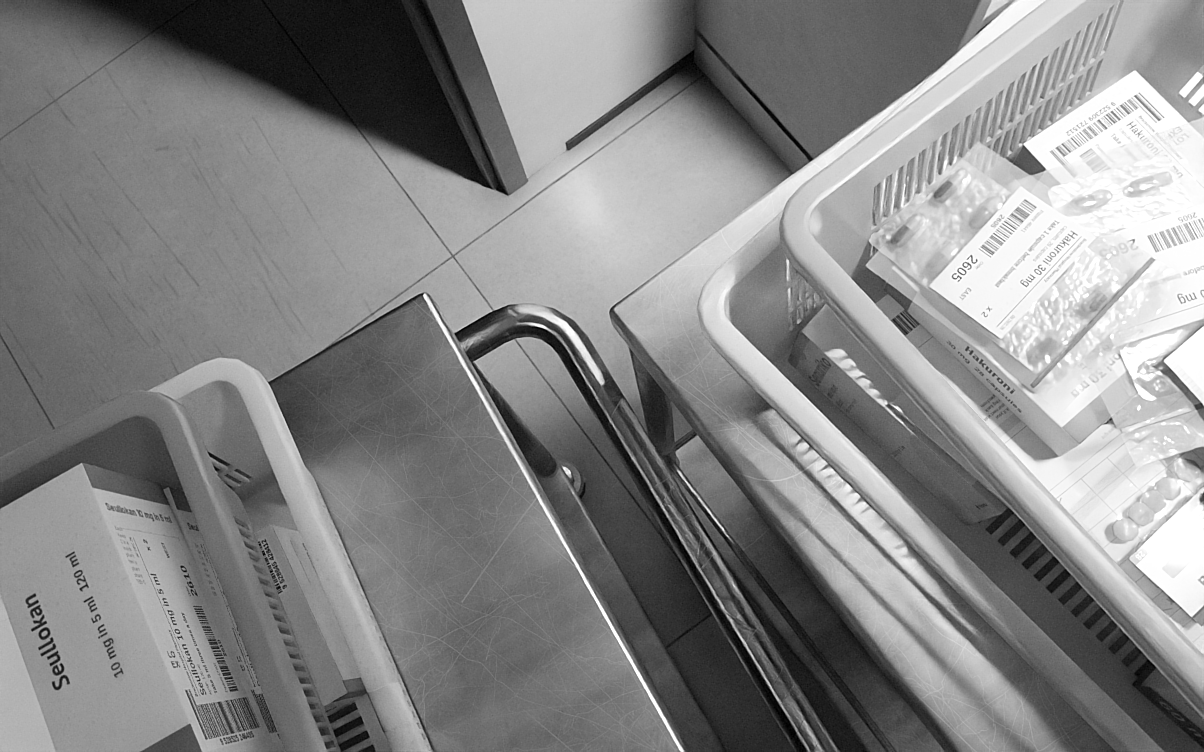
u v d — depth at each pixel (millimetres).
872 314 363
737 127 1366
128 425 389
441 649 503
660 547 1253
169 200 1448
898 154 387
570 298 1340
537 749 487
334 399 540
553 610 501
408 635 507
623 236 1351
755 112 1317
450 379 534
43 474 392
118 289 1425
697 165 1361
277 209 1423
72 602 345
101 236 1448
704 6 1241
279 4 1499
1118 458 416
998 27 425
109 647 339
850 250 428
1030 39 381
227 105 1471
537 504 513
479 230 1378
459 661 501
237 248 1417
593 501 1276
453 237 1380
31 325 1430
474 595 507
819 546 492
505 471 519
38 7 1551
